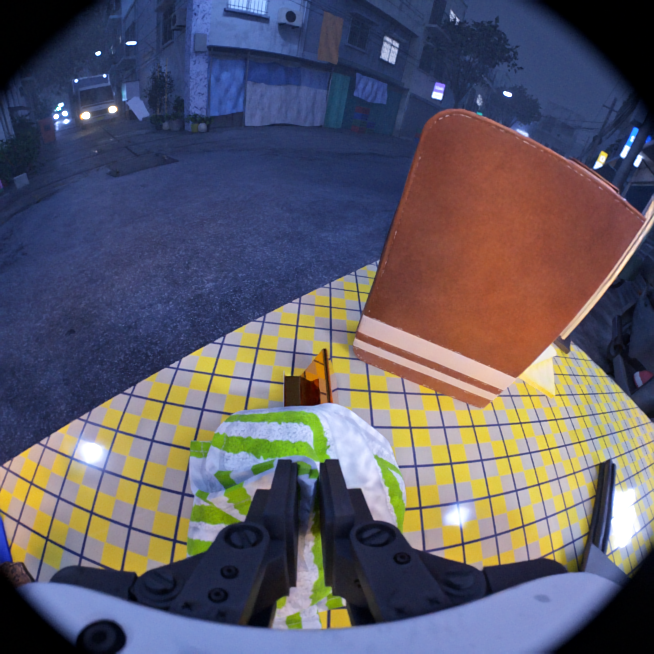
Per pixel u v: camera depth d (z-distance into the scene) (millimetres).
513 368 216
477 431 249
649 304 1088
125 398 218
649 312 1045
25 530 105
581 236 122
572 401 292
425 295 210
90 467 165
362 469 171
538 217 132
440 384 270
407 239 186
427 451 230
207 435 213
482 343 215
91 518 137
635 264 2491
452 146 130
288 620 110
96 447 179
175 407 225
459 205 153
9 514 106
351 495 78
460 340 224
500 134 112
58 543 111
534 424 260
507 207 139
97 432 188
